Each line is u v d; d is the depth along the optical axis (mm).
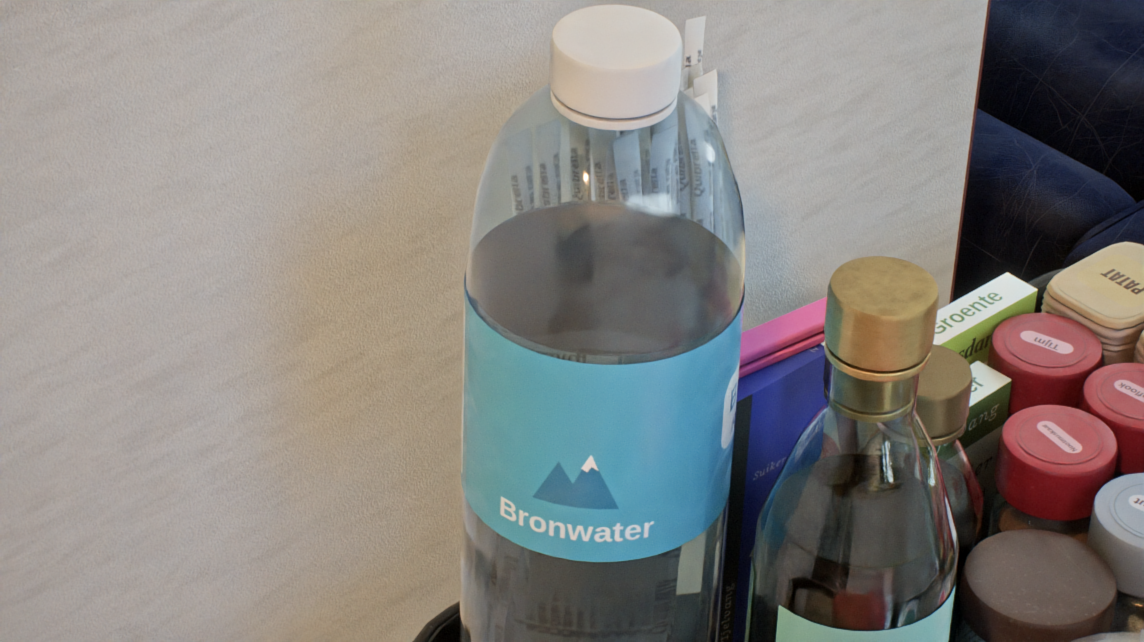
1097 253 1262
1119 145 1509
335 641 1193
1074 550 1133
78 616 1086
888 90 1286
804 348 1068
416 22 1070
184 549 1109
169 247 1036
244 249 1061
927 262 1366
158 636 1120
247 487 1117
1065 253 1445
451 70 1093
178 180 1025
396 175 1098
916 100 1303
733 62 1204
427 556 1209
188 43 1000
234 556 1129
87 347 1030
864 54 1262
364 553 1181
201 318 1061
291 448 1124
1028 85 1544
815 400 1077
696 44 1131
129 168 1007
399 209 1107
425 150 1103
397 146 1091
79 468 1053
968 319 1221
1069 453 1160
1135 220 1443
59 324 1017
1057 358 1208
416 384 1158
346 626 1194
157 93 1001
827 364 1037
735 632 1109
